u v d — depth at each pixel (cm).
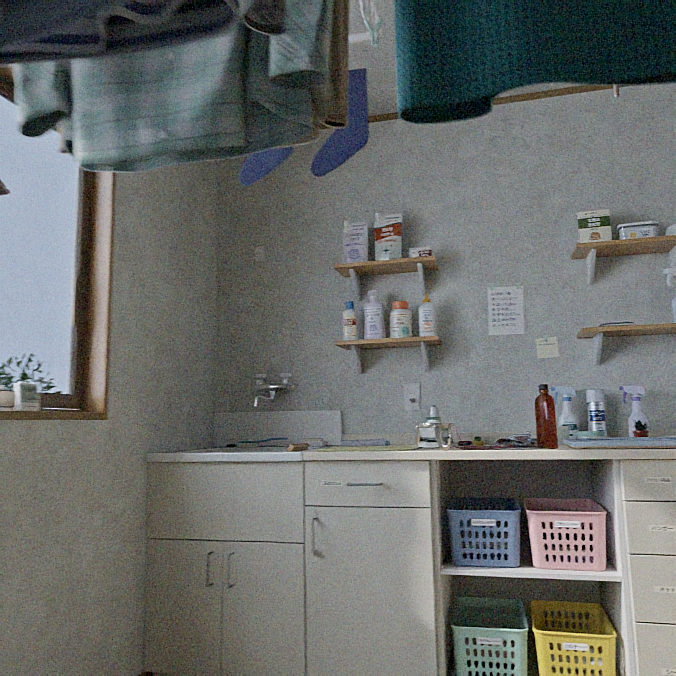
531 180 271.3
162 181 258.5
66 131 78.1
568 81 45.3
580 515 201.7
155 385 244.6
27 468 176.4
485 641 203.7
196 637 222.0
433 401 269.1
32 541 176.7
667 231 244.1
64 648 187.0
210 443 288.1
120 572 216.0
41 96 76.6
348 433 276.7
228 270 302.8
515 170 273.6
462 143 281.4
